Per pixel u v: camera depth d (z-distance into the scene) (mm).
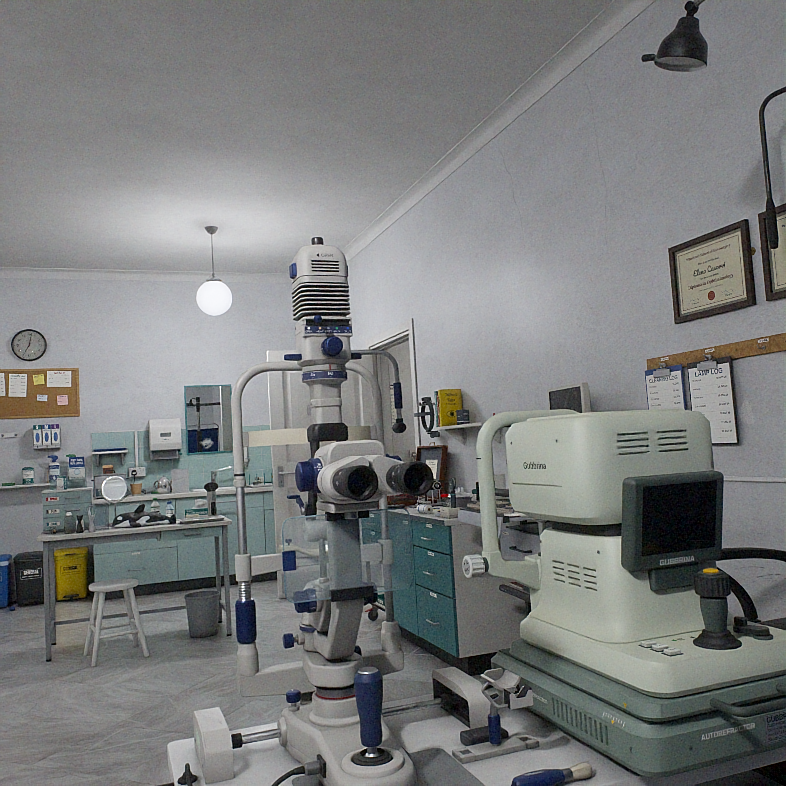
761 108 2388
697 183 2962
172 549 6842
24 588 6610
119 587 4624
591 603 1060
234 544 7034
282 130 4403
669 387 3104
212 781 973
